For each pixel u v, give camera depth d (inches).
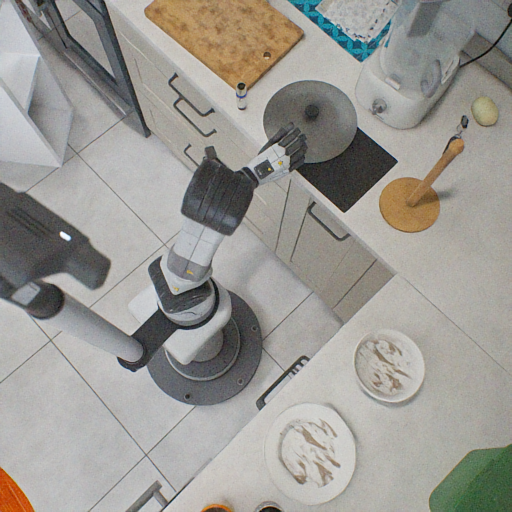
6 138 83.32
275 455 43.38
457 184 51.68
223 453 43.98
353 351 46.62
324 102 52.99
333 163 52.11
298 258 73.77
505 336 47.20
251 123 53.59
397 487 43.37
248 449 44.09
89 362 81.31
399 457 44.05
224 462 43.77
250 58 55.00
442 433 44.66
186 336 51.54
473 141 53.12
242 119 53.72
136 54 65.90
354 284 64.08
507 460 36.66
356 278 60.66
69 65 97.62
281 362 81.51
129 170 91.35
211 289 44.89
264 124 53.03
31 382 80.37
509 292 48.42
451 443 44.43
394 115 51.28
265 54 55.62
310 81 54.54
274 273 85.90
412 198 48.69
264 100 54.42
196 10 56.73
